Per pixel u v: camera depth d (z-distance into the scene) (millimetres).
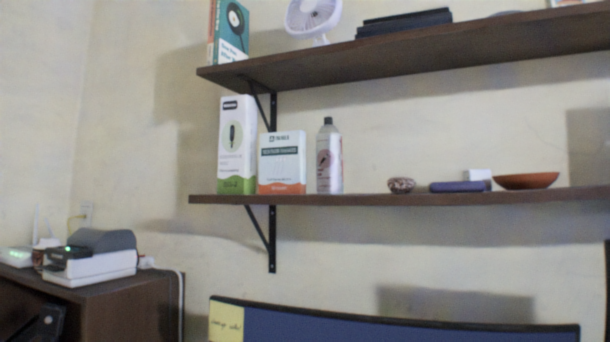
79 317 1090
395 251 787
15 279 811
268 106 1005
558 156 694
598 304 601
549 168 697
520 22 581
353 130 889
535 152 715
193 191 1048
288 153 793
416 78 852
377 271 793
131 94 1249
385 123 860
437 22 674
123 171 1186
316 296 836
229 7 911
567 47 681
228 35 894
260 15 1087
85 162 1279
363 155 865
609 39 634
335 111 919
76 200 1259
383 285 781
